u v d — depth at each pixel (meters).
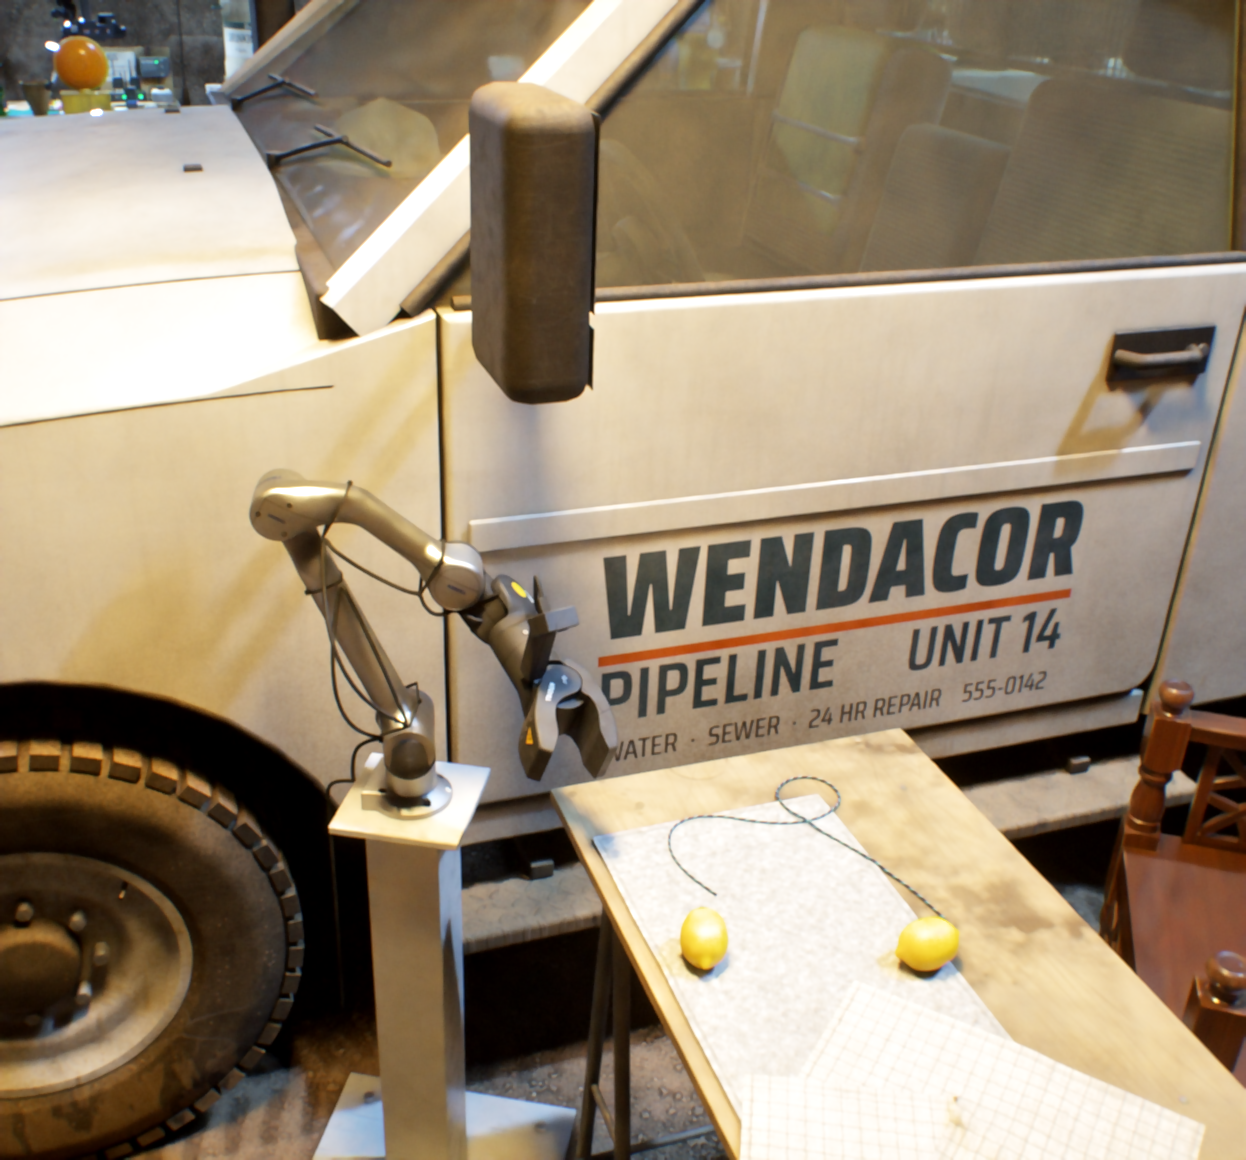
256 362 1.686
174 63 8.085
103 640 1.751
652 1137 2.232
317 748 1.929
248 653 1.827
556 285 1.394
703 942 1.429
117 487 1.668
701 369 1.854
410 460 1.779
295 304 1.752
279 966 2.087
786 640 2.116
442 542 1.610
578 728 1.589
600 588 1.959
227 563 1.759
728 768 1.801
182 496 1.700
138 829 1.887
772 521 2.006
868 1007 1.411
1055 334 2.023
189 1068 2.107
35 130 2.524
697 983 1.436
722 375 1.869
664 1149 2.211
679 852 1.633
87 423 1.621
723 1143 1.274
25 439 1.606
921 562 2.134
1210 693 2.501
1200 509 2.288
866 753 1.843
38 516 1.652
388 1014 1.889
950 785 1.782
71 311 1.697
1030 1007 1.425
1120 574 2.289
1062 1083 1.330
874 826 1.698
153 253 1.847
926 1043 1.368
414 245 1.686
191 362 1.668
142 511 1.692
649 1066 2.367
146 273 1.786
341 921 2.674
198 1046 2.096
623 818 1.696
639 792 1.747
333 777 1.960
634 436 1.867
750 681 2.129
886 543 2.094
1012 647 2.283
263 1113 2.250
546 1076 2.339
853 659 2.178
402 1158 2.019
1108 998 1.441
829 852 1.641
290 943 2.088
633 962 1.484
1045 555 2.213
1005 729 2.380
